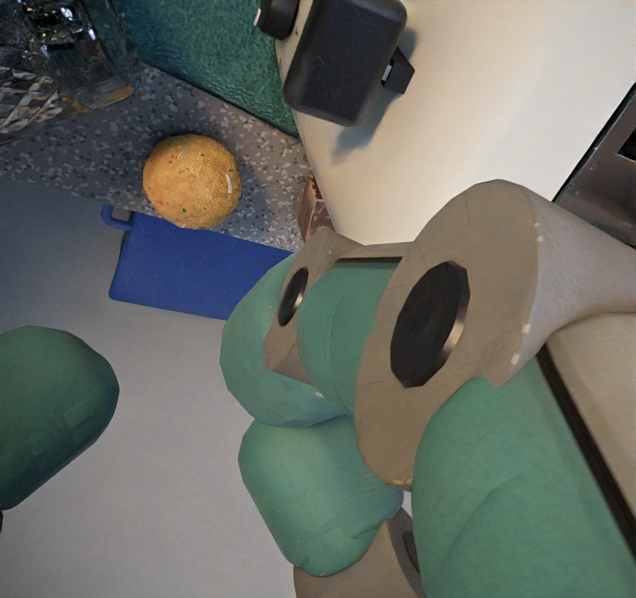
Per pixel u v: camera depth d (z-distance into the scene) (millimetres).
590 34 132
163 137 320
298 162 351
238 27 287
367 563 105
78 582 663
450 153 152
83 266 977
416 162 160
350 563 105
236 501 825
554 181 159
